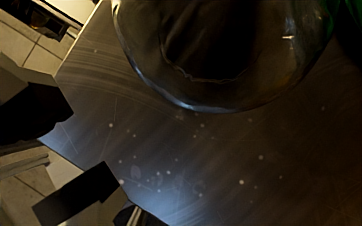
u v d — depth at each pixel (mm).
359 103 195
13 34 1167
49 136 203
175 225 200
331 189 196
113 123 202
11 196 1165
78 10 315
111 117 202
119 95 202
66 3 315
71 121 203
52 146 203
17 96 58
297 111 197
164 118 200
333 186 196
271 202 197
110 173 70
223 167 199
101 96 202
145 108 201
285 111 197
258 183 198
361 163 195
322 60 196
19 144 373
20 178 1164
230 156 199
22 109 58
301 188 197
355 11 193
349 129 195
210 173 199
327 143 196
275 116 197
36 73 64
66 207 57
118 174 201
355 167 195
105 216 54
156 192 200
